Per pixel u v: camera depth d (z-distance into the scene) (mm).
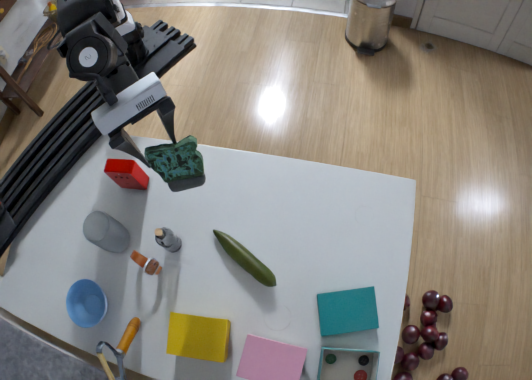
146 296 728
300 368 608
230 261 745
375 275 712
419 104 1702
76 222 801
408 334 1268
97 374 613
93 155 864
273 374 607
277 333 686
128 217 796
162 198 806
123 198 814
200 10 2062
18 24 1716
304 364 659
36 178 838
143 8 2135
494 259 1396
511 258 1387
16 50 1780
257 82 1808
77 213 809
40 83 1986
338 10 1980
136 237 777
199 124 1741
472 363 1243
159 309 717
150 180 825
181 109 1783
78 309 711
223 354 626
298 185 794
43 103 1913
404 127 1660
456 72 1769
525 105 1671
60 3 377
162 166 550
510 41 1672
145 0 2169
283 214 773
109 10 397
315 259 734
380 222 751
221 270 739
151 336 696
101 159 858
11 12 1613
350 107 1717
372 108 1708
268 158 822
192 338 640
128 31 761
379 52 1838
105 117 372
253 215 777
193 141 522
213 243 761
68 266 762
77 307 712
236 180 808
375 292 699
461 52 1823
